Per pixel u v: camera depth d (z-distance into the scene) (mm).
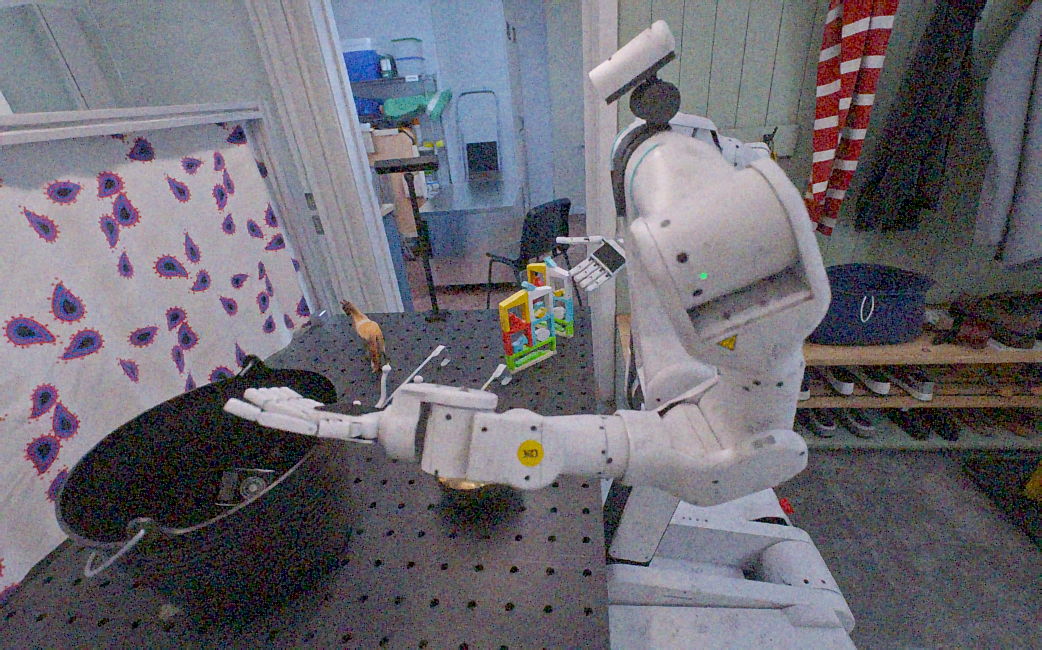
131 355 884
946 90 1289
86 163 807
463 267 3302
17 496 690
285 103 1592
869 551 1373
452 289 3518
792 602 899
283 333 1297
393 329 1341
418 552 674
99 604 644
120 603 643
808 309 405
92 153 817
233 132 1134
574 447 516
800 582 949
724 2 1369
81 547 737
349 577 648
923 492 1539
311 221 1863
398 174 3893
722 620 891
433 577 637
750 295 437
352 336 1324
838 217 1631
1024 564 1299
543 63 4592
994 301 1508
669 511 855
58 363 751
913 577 1294
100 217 822
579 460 516
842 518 1479
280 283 1317
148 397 899
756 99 1481
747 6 1368
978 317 1561
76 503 548
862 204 1543
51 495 734
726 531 1035
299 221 1302
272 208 1265
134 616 624
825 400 1633
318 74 1576
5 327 681
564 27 4376
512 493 757
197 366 1038
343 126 1680
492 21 3667
